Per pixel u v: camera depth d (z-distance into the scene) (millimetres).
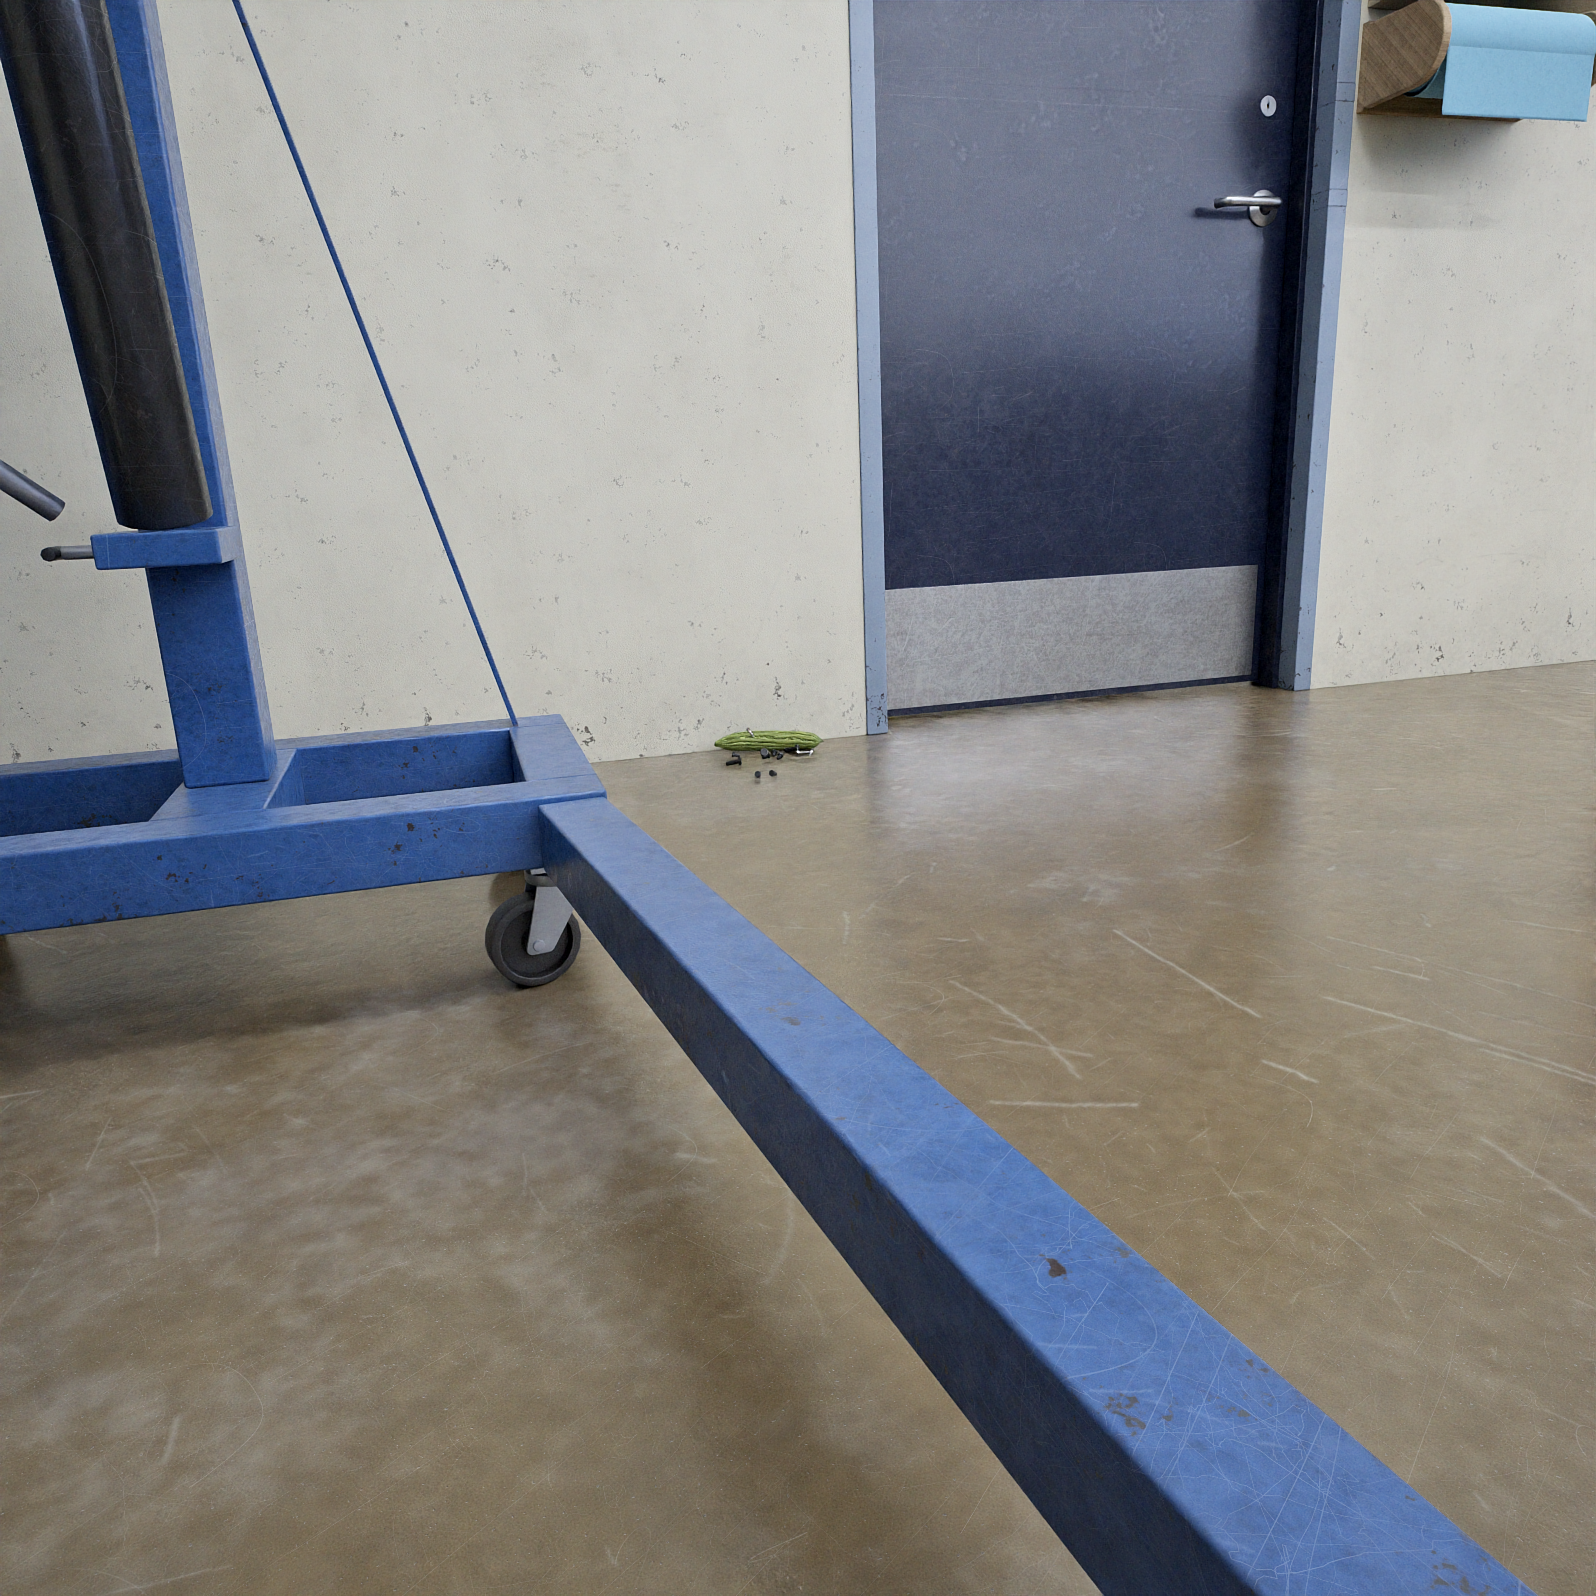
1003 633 2390
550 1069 998
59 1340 696
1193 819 1627
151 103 1049
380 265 1834
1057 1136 865
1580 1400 605
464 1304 712
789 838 1618
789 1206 795
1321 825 1576
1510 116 2122
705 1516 558
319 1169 863
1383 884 1348
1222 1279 706
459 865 1101
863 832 1631
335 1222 798
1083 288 2264
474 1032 1073
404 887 1481
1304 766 1884
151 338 974
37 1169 878
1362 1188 788
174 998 1175
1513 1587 301
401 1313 706
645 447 2012
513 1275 737
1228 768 1892
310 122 1763
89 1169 875
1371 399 2393
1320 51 2232
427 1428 618
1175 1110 893
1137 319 2310
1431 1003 1050
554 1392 639
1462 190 2337
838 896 1384
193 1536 559
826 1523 552
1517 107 2122
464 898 1431
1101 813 1674
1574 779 1745
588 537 2021
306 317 1822
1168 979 1122
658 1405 627
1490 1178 793
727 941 750
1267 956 1165
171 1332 698
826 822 1686
